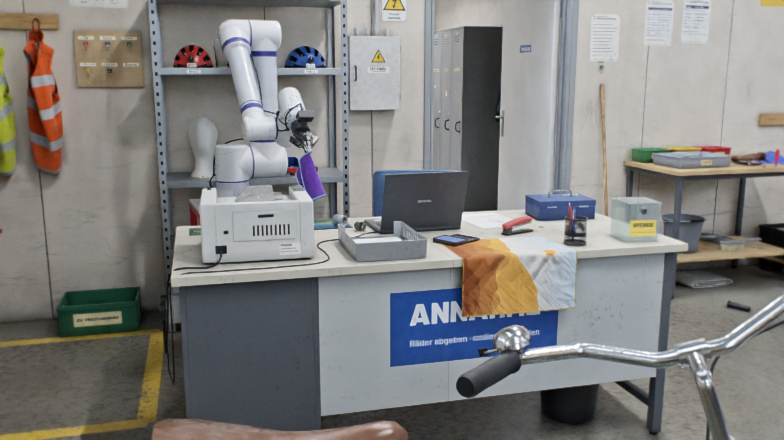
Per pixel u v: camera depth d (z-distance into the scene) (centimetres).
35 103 382.2
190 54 378.3
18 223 402.2
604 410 301.5
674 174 438.4
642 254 263.9
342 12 384.0
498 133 676.8
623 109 484.1
